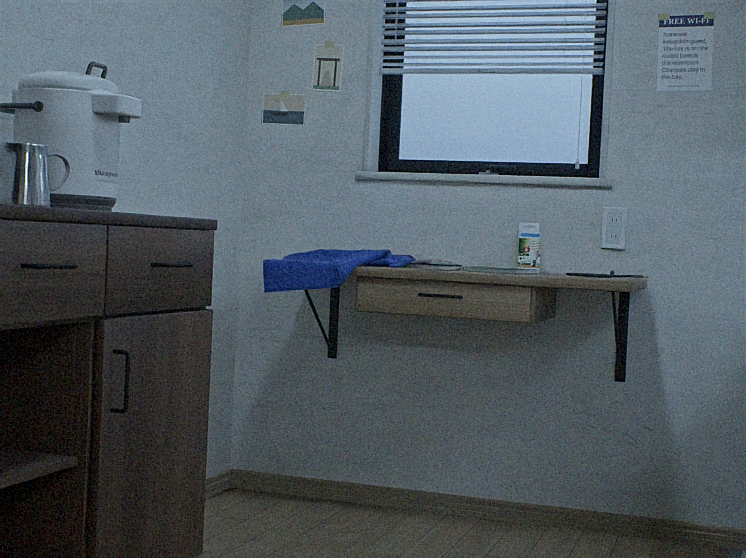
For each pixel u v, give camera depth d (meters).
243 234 3.635
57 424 2.098
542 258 3.343
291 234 3.585
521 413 3.368
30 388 2.115
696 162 3.206
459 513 3.424
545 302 3.133
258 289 3.622
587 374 3.307
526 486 3.367
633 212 3.261
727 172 3.181
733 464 3.187
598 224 3.292
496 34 3.519
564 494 3.333
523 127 3.497
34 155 1.993
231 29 3.494
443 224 3.433
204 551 2.906
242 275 3.638
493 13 3.415
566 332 3.324
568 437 3.327
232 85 3.522
